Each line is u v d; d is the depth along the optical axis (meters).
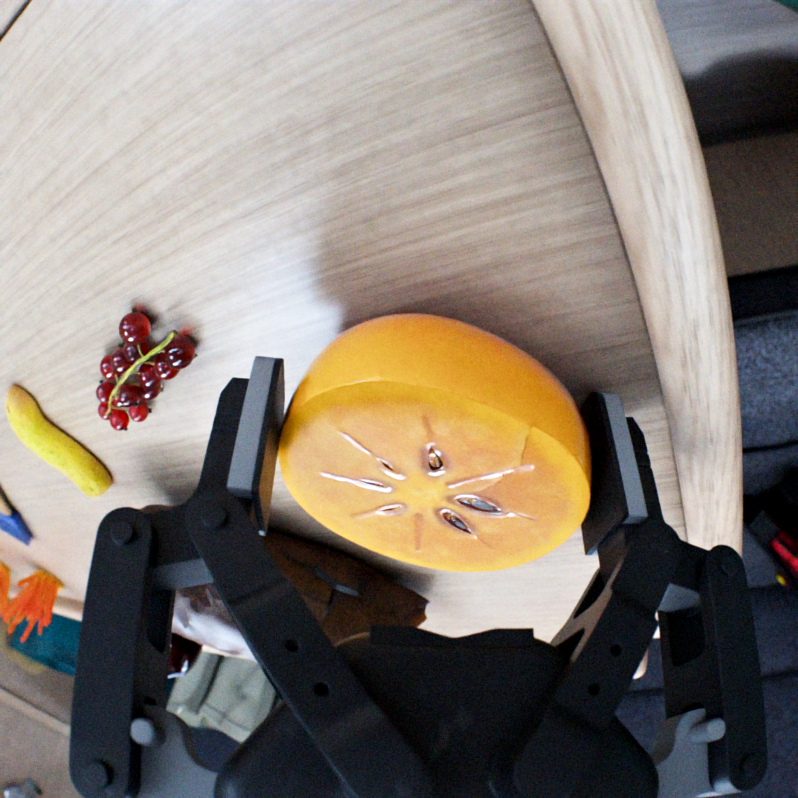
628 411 0.155
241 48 0.099
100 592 0.091
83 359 0.189
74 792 1.115
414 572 0.256
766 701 0.635
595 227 0.116
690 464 0.139
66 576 0.458
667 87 0.076
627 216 0.096
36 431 0.225
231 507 0.107
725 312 0.106
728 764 0.086
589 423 0.146
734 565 0.114
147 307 0.162
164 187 0.128
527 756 0.080
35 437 0.225
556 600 0.252
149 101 0.110
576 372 0.148
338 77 0.102
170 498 0.256
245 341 0.165
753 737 0.090
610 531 0.127
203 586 0.214
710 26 0.579
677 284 0.102
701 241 0.094
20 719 1.062
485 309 0.140
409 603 0.246
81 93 0.109
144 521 0.101
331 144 0.114
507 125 0.104
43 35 0.096
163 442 0.219
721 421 0.125
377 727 0.080
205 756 0.995
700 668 0.107
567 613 0.262
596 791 0.083
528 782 0.077
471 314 0.142
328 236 0.132
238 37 0.097
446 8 0.088
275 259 0.140
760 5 0.526
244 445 0.117
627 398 0.151
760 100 0.634
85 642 0.084
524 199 0.115
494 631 0.102
